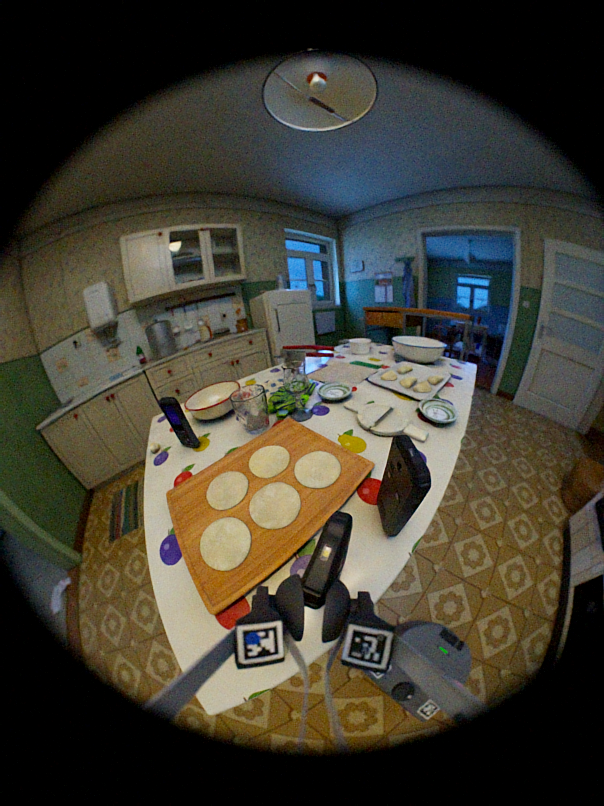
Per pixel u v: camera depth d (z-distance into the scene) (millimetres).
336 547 76
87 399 705
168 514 197
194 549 153
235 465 287
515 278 982
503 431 1168
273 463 286
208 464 298
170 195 723
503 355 1473
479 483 838
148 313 1196
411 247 1714
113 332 992
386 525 166
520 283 967
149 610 289
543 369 1057
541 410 1170
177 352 1280
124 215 537
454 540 604
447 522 701
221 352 1465
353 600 59
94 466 799
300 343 2011
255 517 201
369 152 644
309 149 637
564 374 843
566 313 626
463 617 274
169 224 913
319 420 399
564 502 415
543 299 792
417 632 245
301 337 1991
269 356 1824
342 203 1662
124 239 589
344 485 240
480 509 693
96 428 799
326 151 669
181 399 1325
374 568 141
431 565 537
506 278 2703
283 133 422
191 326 1536
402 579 519
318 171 968
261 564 147
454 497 816
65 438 573
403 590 474
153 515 189
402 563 139
